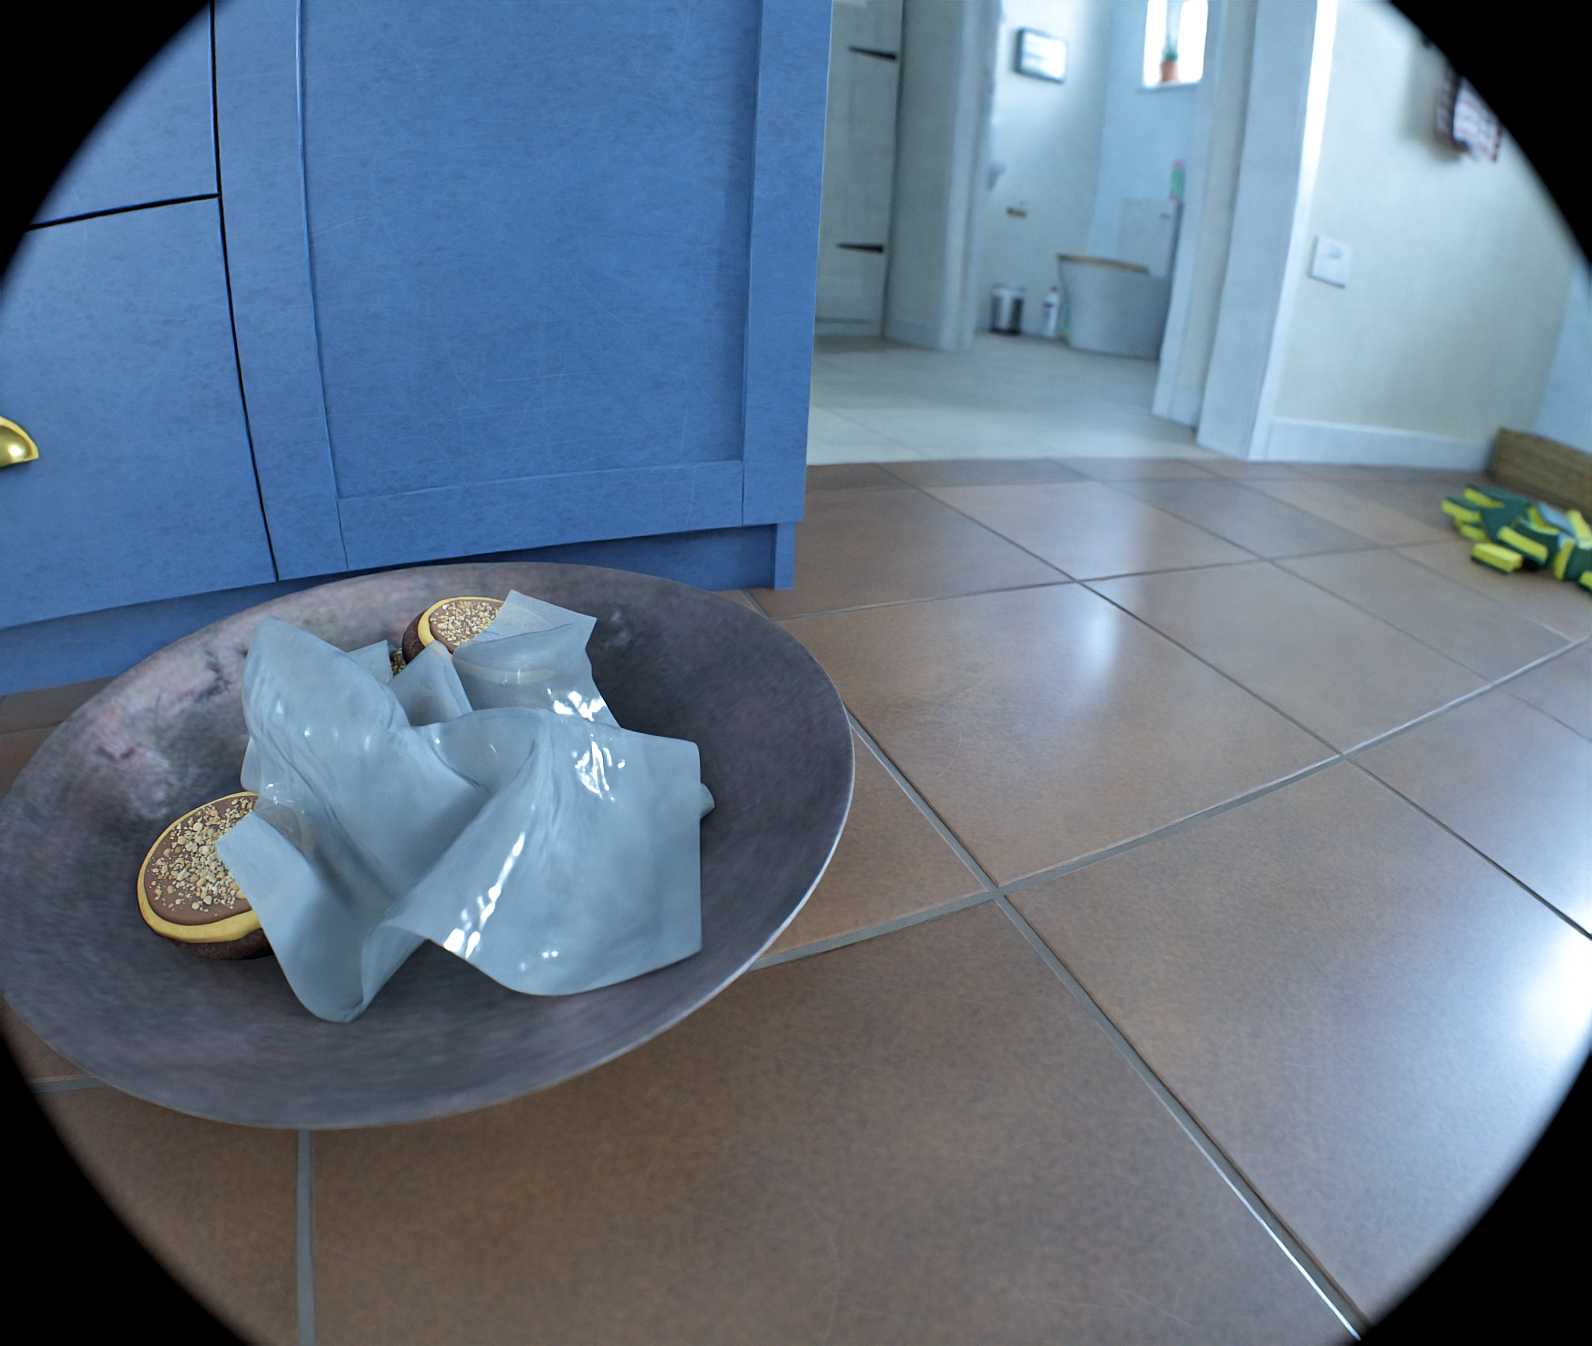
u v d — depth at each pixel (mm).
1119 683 591
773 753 408
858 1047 304
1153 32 3153
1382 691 602
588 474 576
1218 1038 303
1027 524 931
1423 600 823
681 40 453
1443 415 1741
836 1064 296
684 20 446
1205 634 682
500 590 546
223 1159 221
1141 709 557
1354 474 1512
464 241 469
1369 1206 222
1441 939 345
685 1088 282
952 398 1746
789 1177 251
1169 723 541
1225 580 815
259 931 285
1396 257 1395
